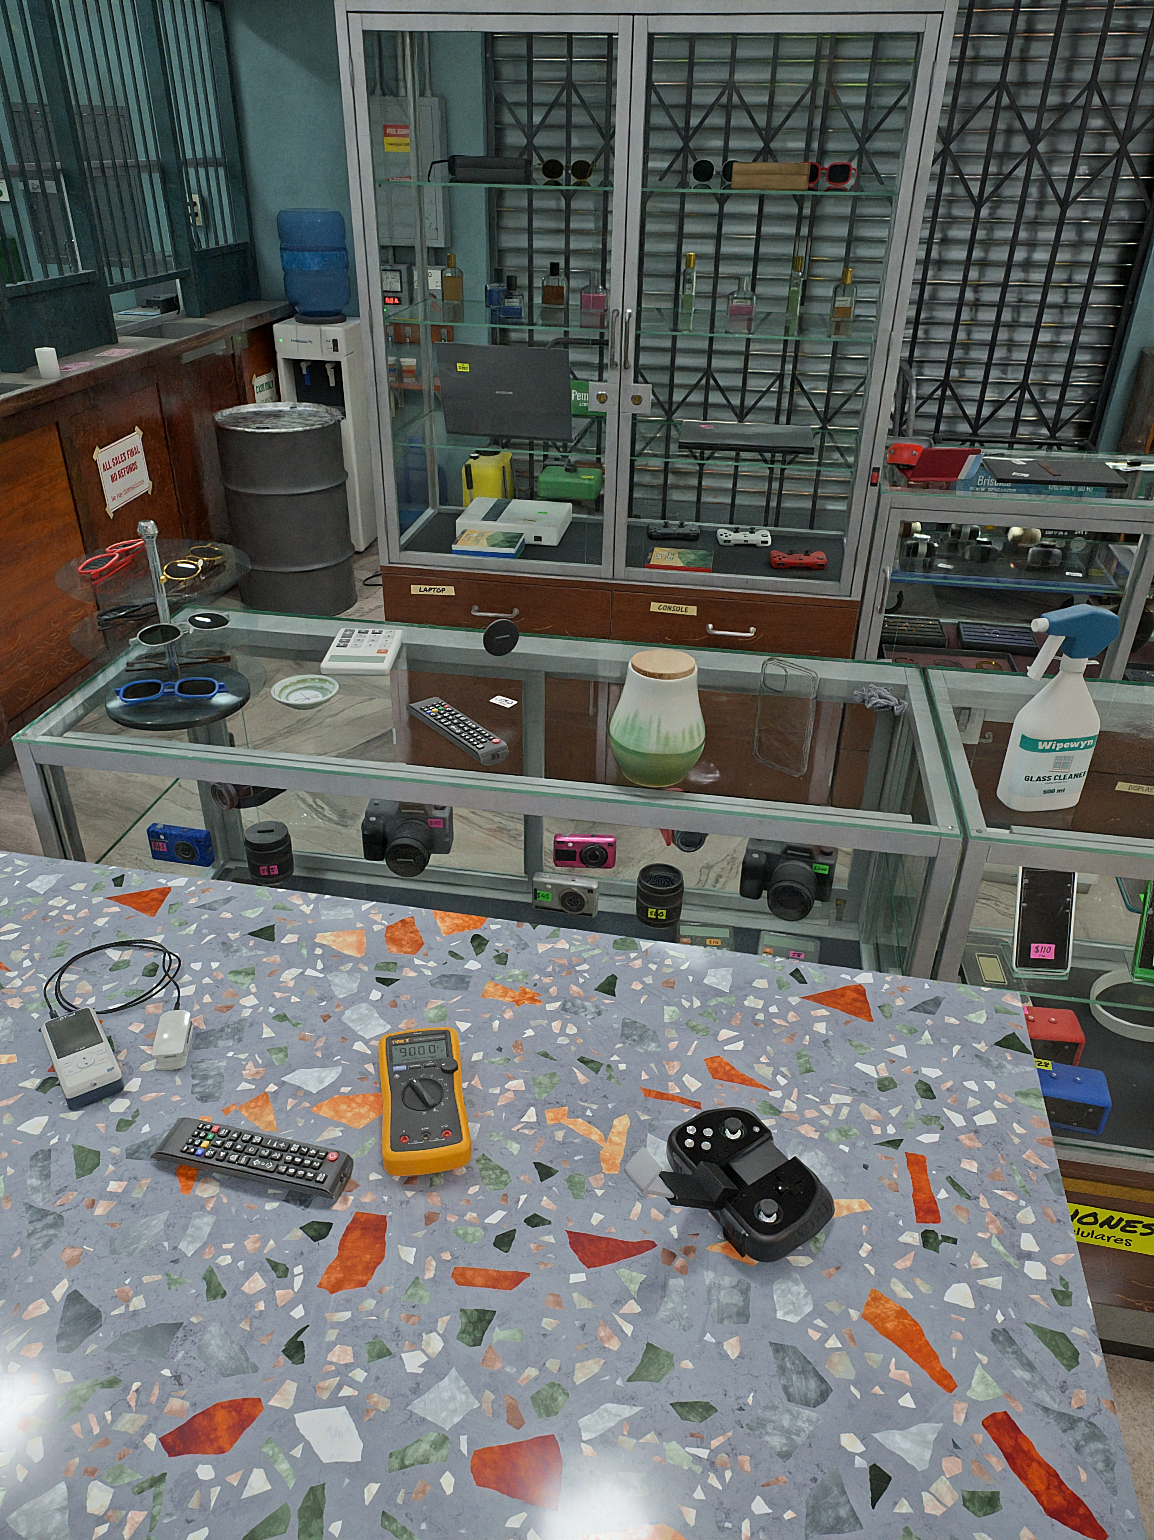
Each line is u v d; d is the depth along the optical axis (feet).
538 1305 3.120
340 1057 3.933
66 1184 3.456
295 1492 2.696
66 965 4.295
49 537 10.982
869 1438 2.826
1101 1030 5.803
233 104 14.724
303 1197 3.421
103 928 4.547
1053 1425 2.866
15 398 10.152
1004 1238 3.338
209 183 14.442
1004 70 13.421
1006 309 15.098
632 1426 2.839
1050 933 4.830
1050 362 15.283
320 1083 3.826
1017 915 4.827
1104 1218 5.215
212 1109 3.720
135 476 12.371
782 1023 4.117
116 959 4.380
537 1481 2.723
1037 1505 2.703
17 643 10.655
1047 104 13.903
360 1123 3.675
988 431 15.876
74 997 4.188
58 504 11.074
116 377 11.821
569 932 4.564
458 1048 3.826
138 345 12.542
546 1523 2.644
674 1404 2.888
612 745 4.586
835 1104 3.779
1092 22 13.473
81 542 11.507
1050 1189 3.495
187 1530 2.625
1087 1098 5.094
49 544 10.992
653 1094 3.803
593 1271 3.214
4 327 10.802
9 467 10.312
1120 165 13.694
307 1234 3.308
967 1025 4.127
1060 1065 5.261
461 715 4.973
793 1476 2.744
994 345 14.887
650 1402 2.892
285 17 14.233
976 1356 3.018
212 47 14.426
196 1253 3.251
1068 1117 5.160
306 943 4.479
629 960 4.416
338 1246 3.274
